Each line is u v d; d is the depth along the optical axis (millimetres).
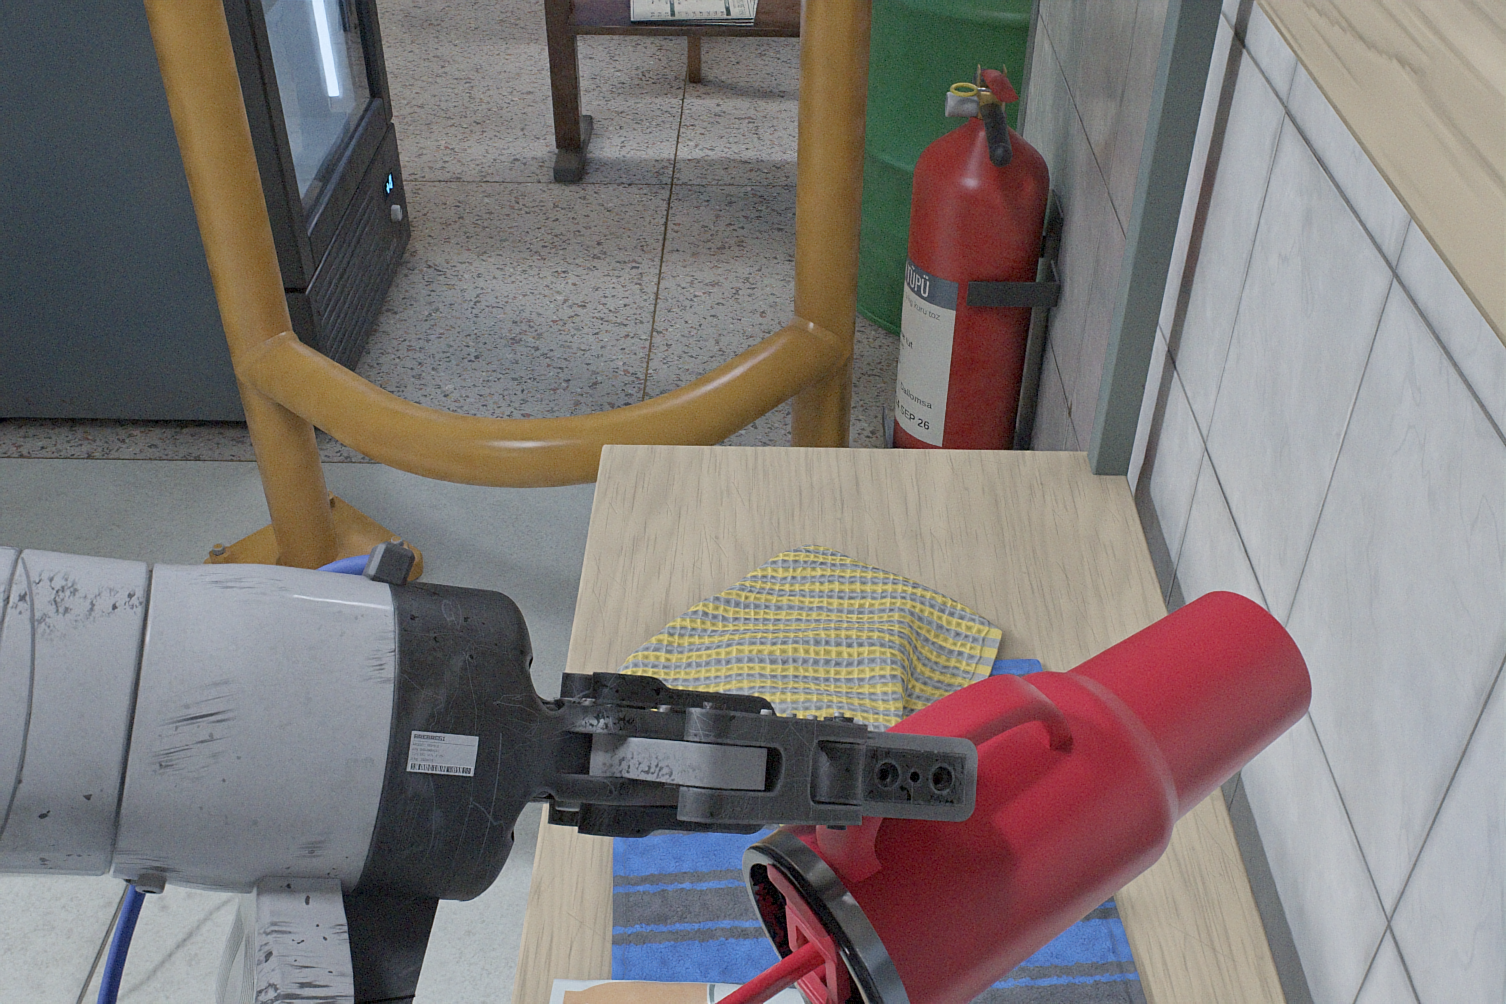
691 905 894
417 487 2250
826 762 356
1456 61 138
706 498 1218
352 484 2255
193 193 1703
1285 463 927
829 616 1066
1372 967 783
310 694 314
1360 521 809
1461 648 689
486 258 2815
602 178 3088
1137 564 1155
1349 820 819
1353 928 810
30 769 295
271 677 312
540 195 3024
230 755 307
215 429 2367
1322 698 860
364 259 2489
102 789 301
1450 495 702
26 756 294
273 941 312
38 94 2002
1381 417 783
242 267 1750
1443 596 708
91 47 1961
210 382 2285
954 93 1539
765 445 2341
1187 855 932
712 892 902
